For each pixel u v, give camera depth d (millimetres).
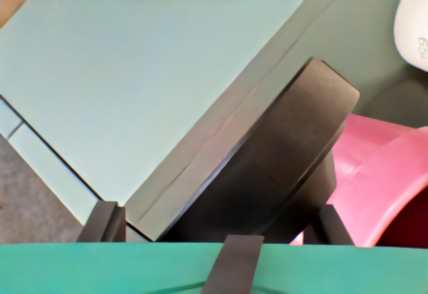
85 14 643
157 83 548
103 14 629
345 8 533
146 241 526
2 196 1487
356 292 116
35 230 1553
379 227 434
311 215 193
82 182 539
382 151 459
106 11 629
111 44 602
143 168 509
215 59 528
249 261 121
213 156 525
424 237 557
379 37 560
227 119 519
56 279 120
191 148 513
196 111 511
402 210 569
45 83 622
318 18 525
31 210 1531
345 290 117
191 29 559
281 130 176
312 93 183
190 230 181
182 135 506
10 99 636
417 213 562
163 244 136
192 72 534
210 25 550
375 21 552
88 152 548
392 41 568
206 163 524
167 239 187
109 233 185
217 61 526
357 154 479
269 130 176
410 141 460
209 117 510
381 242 570
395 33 557
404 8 547
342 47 546
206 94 514
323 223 191
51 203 1548
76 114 579
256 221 175
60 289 116
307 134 177
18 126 616
